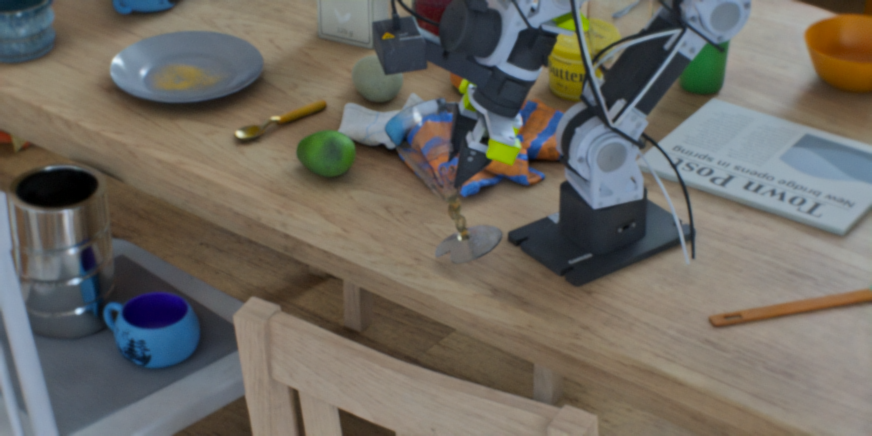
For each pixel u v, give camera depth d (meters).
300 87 2.899
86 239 2.859
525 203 2.642
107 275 2.916
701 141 2.749
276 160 2.736
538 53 2.384
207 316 2.970
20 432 2.720
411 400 2.165
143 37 3.028
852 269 2.511
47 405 2.638
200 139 2.783
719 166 2.696
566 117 2.492
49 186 2.932
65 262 2.862
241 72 2.910
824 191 2.643
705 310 2.443
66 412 2.788
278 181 2.692
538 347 2.531
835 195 2.634
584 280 2.487
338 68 2.943
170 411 2.794
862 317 2.428
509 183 2.682
